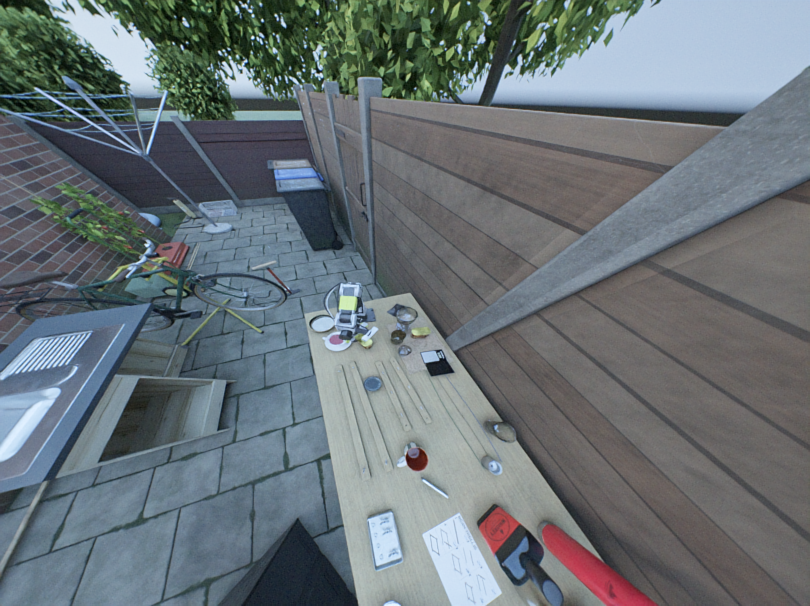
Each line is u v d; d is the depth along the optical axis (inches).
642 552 17.29
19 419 32.15
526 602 17.69
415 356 35.90
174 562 38.17
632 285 11.68
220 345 70.36
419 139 24.99
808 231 6.98
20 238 59.40
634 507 16.48
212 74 102.48
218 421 50.57
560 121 12.00
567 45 64.03
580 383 16.92
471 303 27.48
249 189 142.25
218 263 102.97
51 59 86.36
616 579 15.48
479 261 22.96
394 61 61.73
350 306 27.63
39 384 31.27
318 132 88.92
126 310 41.86
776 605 10.99
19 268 56.98
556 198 13.64
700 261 9.24
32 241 61.61
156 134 105.54
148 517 42.07
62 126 94.95
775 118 6.38
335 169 83.54
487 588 19.28
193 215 135.25
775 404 8.79
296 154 130.55
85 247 74.63
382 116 31.43
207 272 97.88
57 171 75.20
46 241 64.73
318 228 97.22
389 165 35.41
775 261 7.68
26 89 94.68
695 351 10.37
